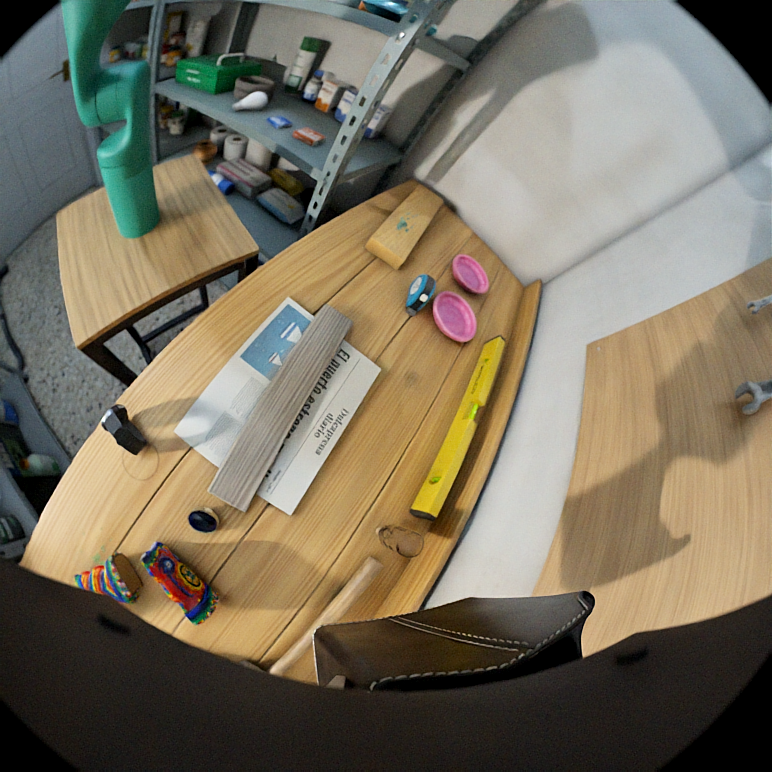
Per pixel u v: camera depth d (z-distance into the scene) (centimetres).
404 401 51.0
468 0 19.5
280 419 39.2
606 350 38.1
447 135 60.5
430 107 54.1
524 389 56.2
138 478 29.2
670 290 29.3
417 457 49.0
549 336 60.1
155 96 44.4
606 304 46.1
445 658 6.0
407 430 49.6
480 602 12.9
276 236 88.3
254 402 39.2
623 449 25.3
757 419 8.0
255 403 39.3
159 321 112.0
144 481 29.6
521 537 31.9
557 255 70.4
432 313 60.4
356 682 5.5
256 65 46.0
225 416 36.8
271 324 43.5
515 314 76.6
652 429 22.6
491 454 47.6
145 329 107.9
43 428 64.0
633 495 20.3
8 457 41.5
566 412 40.9
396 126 65.1
